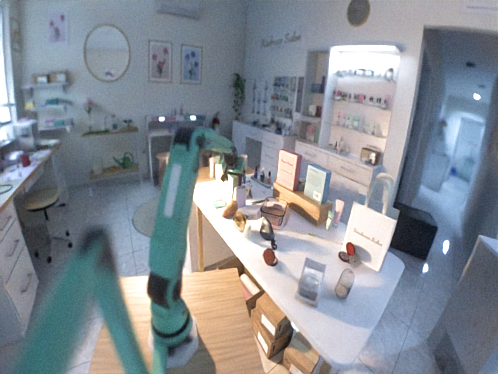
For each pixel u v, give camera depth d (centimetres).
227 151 79.6
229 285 84.1
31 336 9.4
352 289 71.7
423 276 186.5
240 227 98.5
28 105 190.7
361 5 197.8
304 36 275.6
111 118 284.7
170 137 351.5
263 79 364.5
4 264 77.5
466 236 236.4
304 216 117.3
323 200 112.8
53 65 208.1
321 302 66.3
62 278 14.3
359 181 211.2
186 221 52.8
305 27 271.1
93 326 112.9
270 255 78.9
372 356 117.7
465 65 274.4
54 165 189.0
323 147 259.2
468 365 74.6
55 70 211.8
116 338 24.0
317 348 53.4
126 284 75.0
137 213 245.2
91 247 18.3
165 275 48.7
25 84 188.7
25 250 105.3
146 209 256.6
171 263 48.3
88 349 99.1
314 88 264.5
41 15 177.2
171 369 51.7
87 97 252.4
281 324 112.4
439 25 139.1
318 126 281.1
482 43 182.7
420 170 360.2
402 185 284.1
